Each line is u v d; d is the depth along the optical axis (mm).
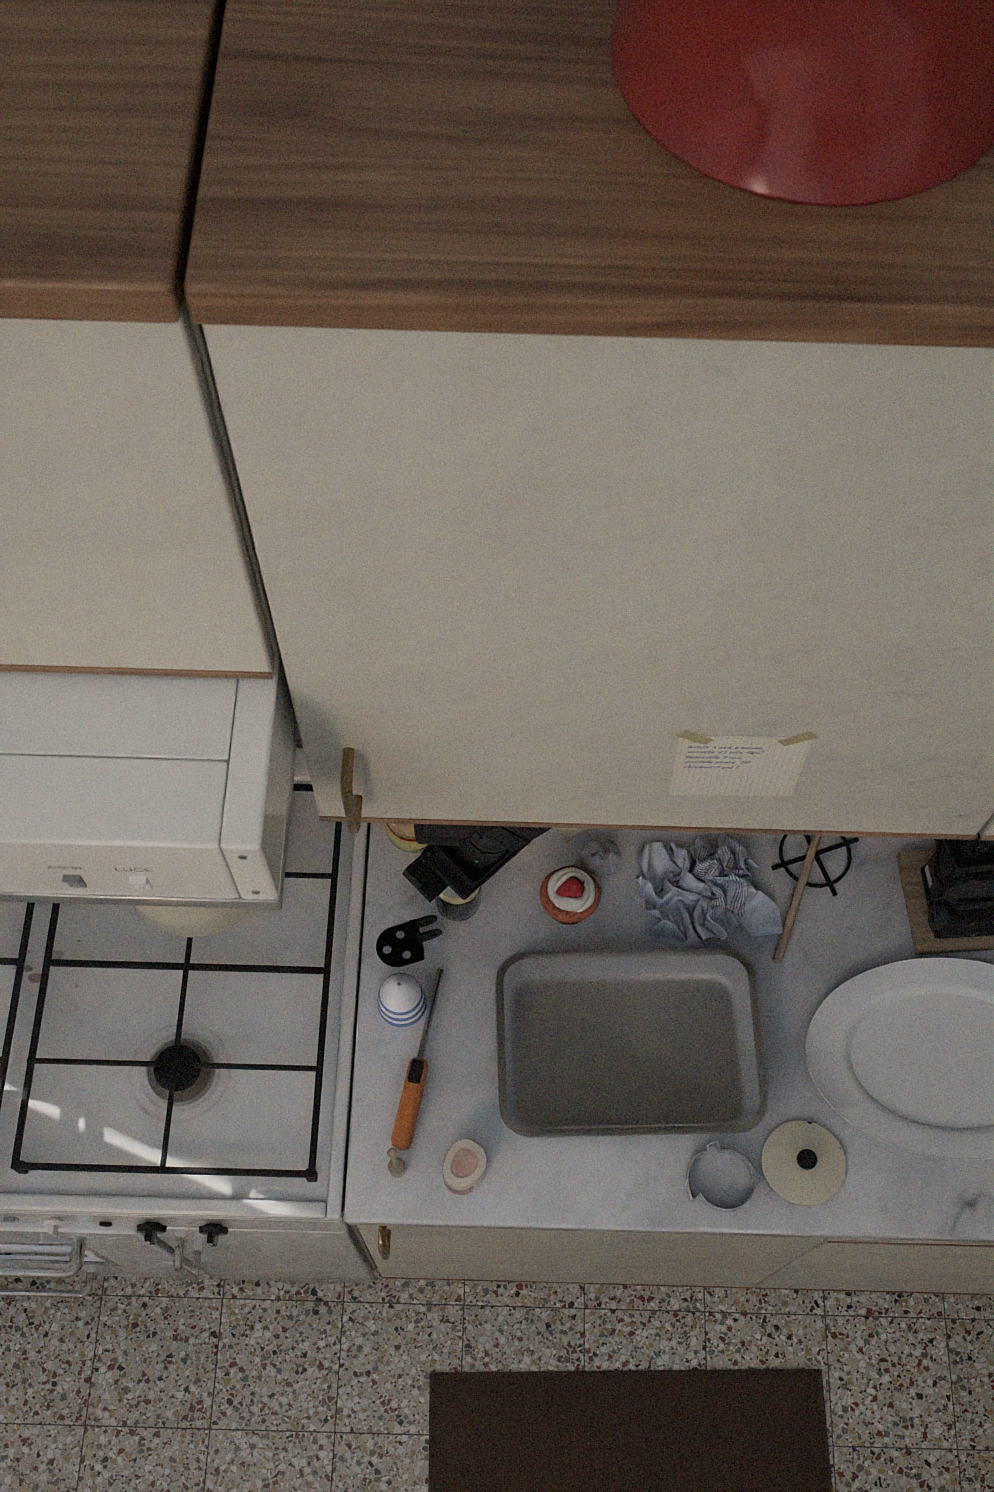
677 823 1412
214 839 1120
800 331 785
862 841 2050
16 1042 1940
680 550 993
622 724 1227
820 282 775
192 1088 1913
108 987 1973
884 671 1136
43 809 1127
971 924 1922
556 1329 2591
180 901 1220
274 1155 1885
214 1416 2525
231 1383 2547
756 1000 1892
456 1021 1936
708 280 774
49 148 806
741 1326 2598
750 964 1912
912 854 2027
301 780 2053
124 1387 2542
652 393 849
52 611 1086
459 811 1399
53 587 1055
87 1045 1940
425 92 828
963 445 885
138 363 837
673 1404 2539
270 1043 1945
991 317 772
